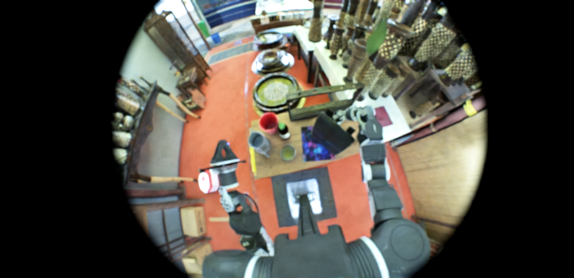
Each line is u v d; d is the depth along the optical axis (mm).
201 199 1071
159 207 499
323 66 1076
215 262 90
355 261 98
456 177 512
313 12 948
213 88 1800
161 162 921
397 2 603
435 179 737
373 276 72
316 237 165
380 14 669
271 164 591
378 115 743
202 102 1578
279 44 1277
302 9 1722
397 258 78
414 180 1024
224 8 2814
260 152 559
